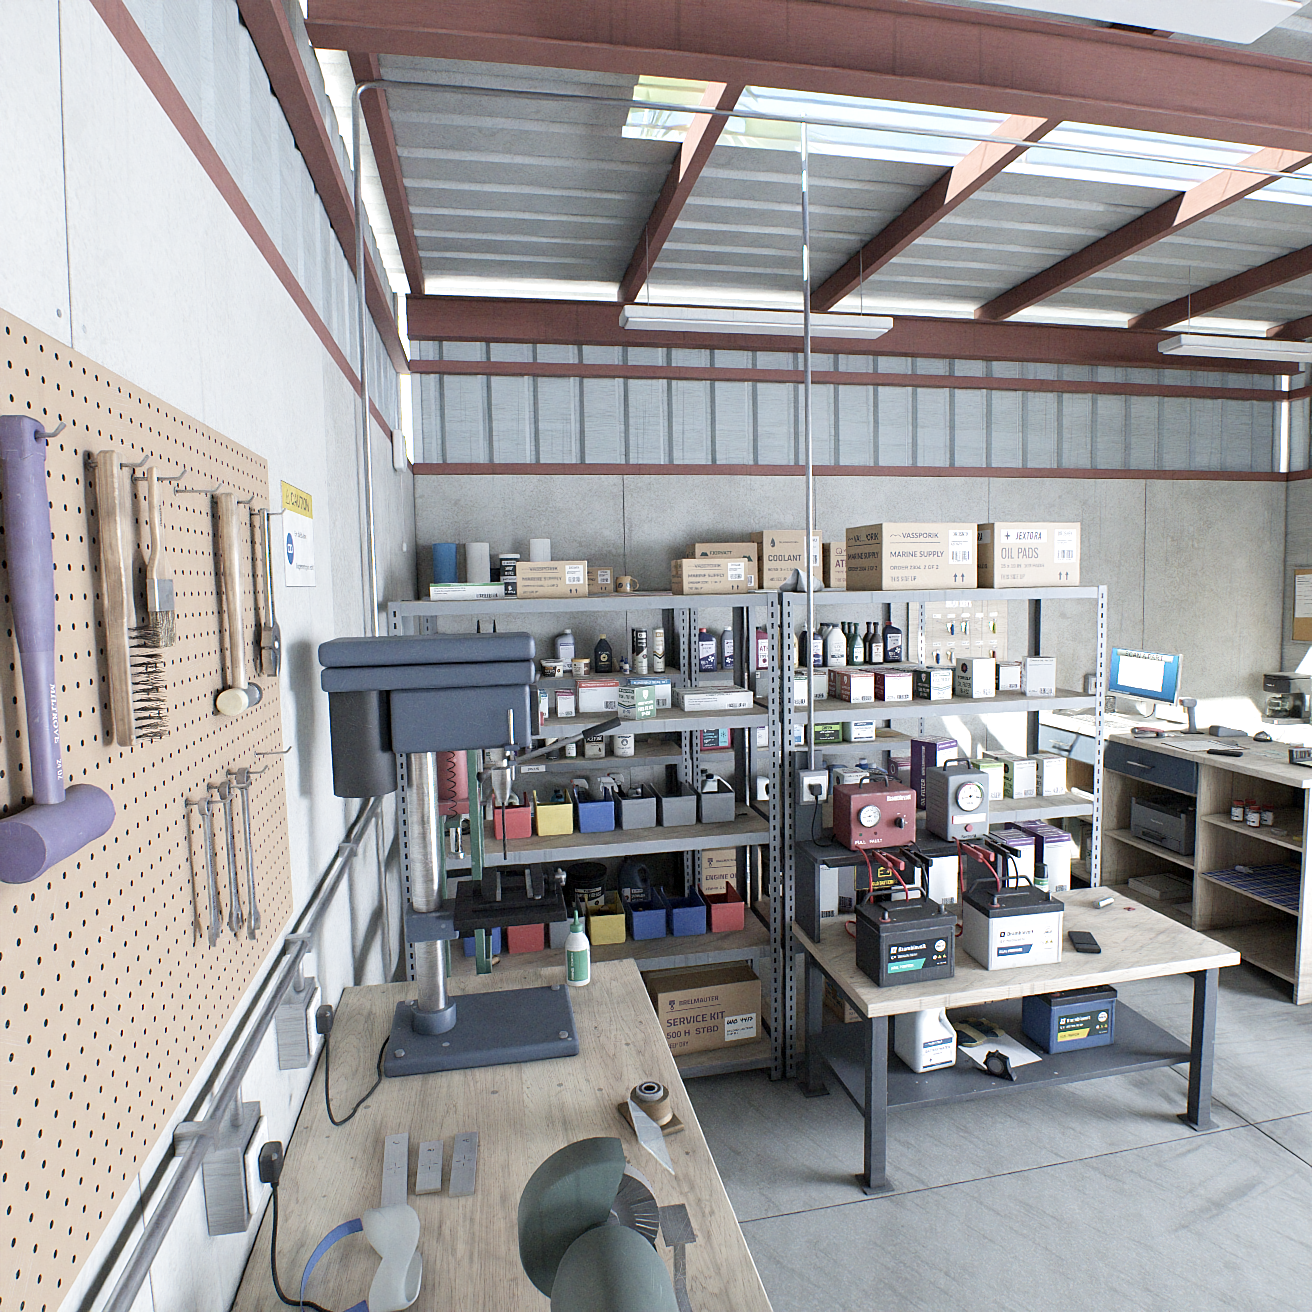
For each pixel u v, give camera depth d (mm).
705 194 3522
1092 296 4879
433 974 1720
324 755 1898
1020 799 3387
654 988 3133
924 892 2697
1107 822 4680
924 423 5084
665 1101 1459
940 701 3218
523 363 4540
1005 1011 3131
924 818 3155
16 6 681
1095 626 5335
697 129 2873
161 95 1020
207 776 1047
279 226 1937
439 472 4498
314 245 2332
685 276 4482
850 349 4760
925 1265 2232
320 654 1579
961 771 2977
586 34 2036
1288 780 3496
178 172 1067
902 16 2186
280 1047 1397
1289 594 5563
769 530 4491
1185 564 5434
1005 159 3000
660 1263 925
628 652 4765
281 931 1368
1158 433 5432
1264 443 5572
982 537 3266
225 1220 1030
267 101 1827
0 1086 579
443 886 2609
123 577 760
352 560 2395
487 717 1673
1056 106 2279
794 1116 2899
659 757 4390
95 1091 717
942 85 2180
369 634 2681
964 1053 2860
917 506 5038
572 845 2924
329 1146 1419
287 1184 1325
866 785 2974
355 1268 1155
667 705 3195
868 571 3231
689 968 3285
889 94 2221
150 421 902
